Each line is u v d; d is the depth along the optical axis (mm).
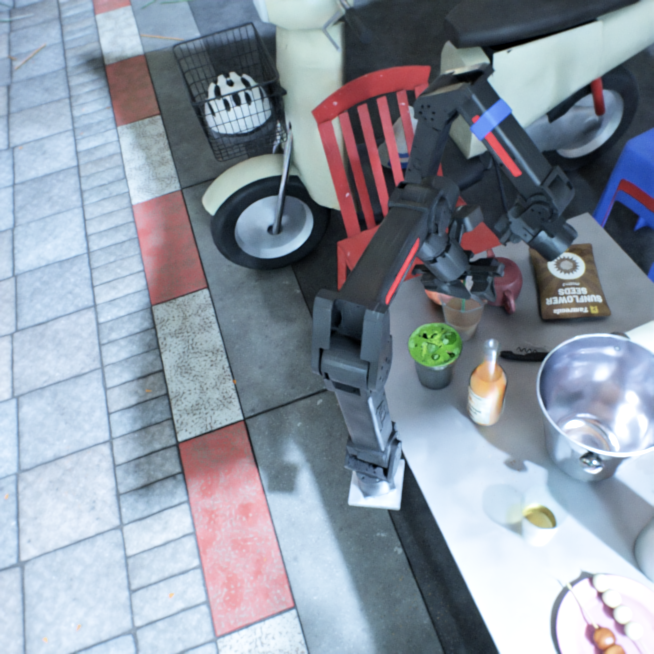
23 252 2576
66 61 3451
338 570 1689
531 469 1049
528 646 897
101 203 2701
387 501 1033
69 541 1826
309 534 1755
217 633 1631
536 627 910
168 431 2004
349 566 1692
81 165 2877
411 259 805
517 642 902
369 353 713
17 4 3920
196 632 1641
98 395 2117
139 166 2817
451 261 944
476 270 953
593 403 1058
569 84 1978
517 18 1794
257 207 2113
